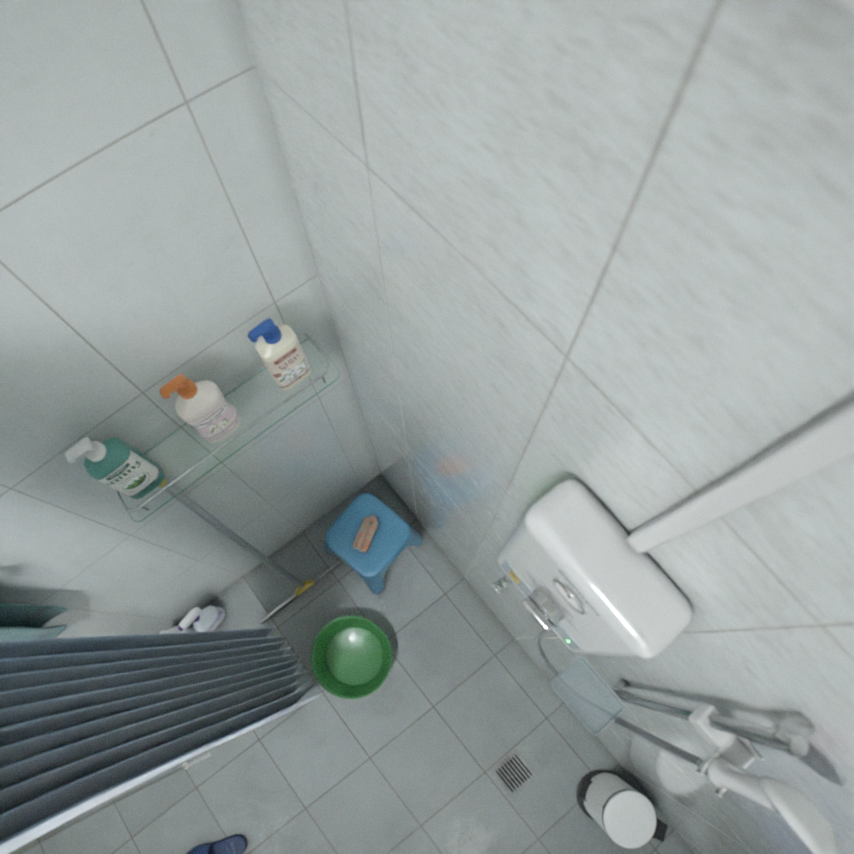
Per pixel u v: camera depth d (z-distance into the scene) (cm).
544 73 29.7
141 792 186.8
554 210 37.1
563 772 188.4
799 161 21.2
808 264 23.8
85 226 66.0
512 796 185.5
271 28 54.2
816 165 20.8
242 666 145.7
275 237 91.3
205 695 116.5
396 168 52.2
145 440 109.1
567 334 45.9
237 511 166.1
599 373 45.5
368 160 56.0
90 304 75.6
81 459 99.4
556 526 58.9
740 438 35.3
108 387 90.7
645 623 54.9
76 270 69.9
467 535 149.0
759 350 29.5
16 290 65.7
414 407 108.0
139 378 94.5
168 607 188.2
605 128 28.8
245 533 184.0
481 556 151.6
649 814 159.3
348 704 198.8
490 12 29.8
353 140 55.8
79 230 65.9
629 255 33.8
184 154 68.0
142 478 100.9
